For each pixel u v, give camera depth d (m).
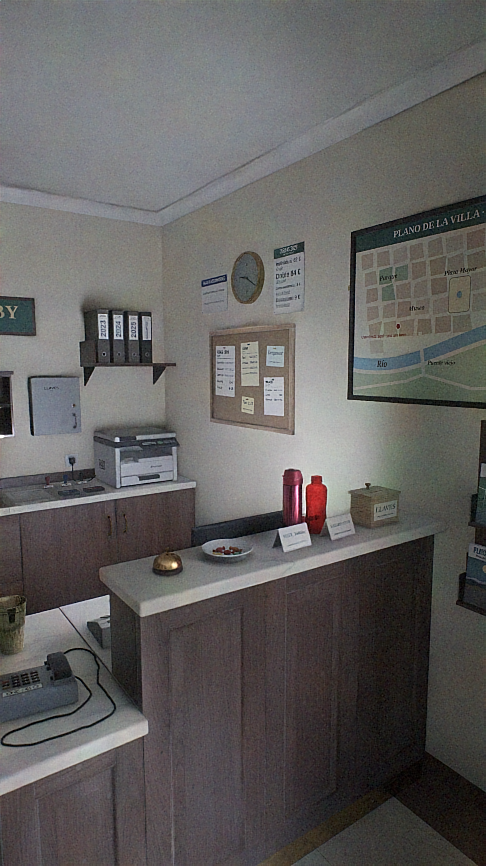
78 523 3.139
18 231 3.277
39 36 1.732
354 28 1.695
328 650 1.780
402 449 2.204
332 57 1.854
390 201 2.164
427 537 2.022
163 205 3.560
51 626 1.865
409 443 2.173
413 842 1.885
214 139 2.524
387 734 2.006
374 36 1.737
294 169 2.618
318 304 2.548
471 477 1.957
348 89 2.070
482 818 1.984
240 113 2.264
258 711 1.630
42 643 1.751
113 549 3.279
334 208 2.419
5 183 3.124
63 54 1.833
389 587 1.926
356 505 1.951
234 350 3.130
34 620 1.909
